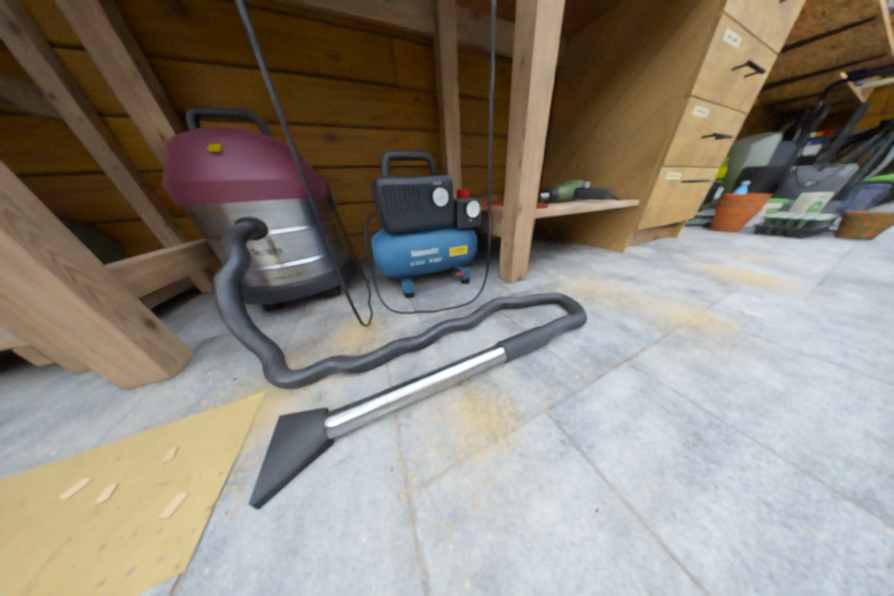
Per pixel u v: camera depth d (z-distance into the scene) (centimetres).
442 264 61.1
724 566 15.4
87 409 30.7
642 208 76.7
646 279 62.4
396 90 72.0
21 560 17.0
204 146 36.3
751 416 25.2
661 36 61.0
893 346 33.8
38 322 26.1
